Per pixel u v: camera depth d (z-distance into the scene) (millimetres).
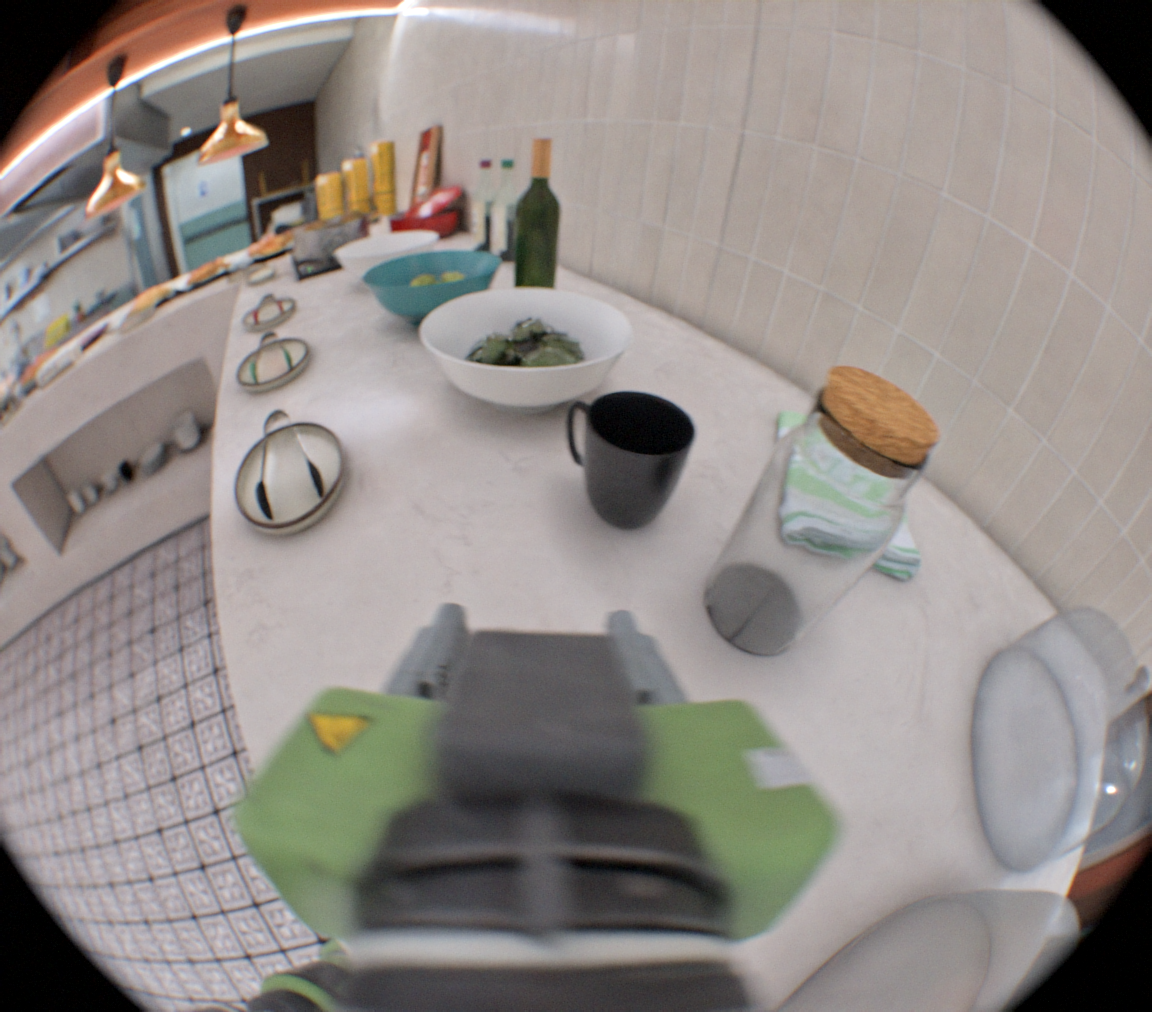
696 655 285
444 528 349
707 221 600
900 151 297
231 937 348
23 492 565
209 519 1367
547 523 364
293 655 249
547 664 68
